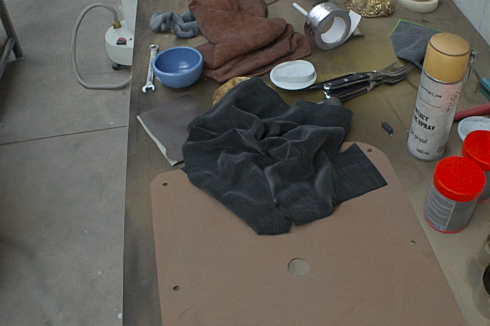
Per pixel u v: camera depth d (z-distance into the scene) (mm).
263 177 842
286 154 844
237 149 890
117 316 1684
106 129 2331
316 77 1044
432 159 866
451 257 736
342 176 850
